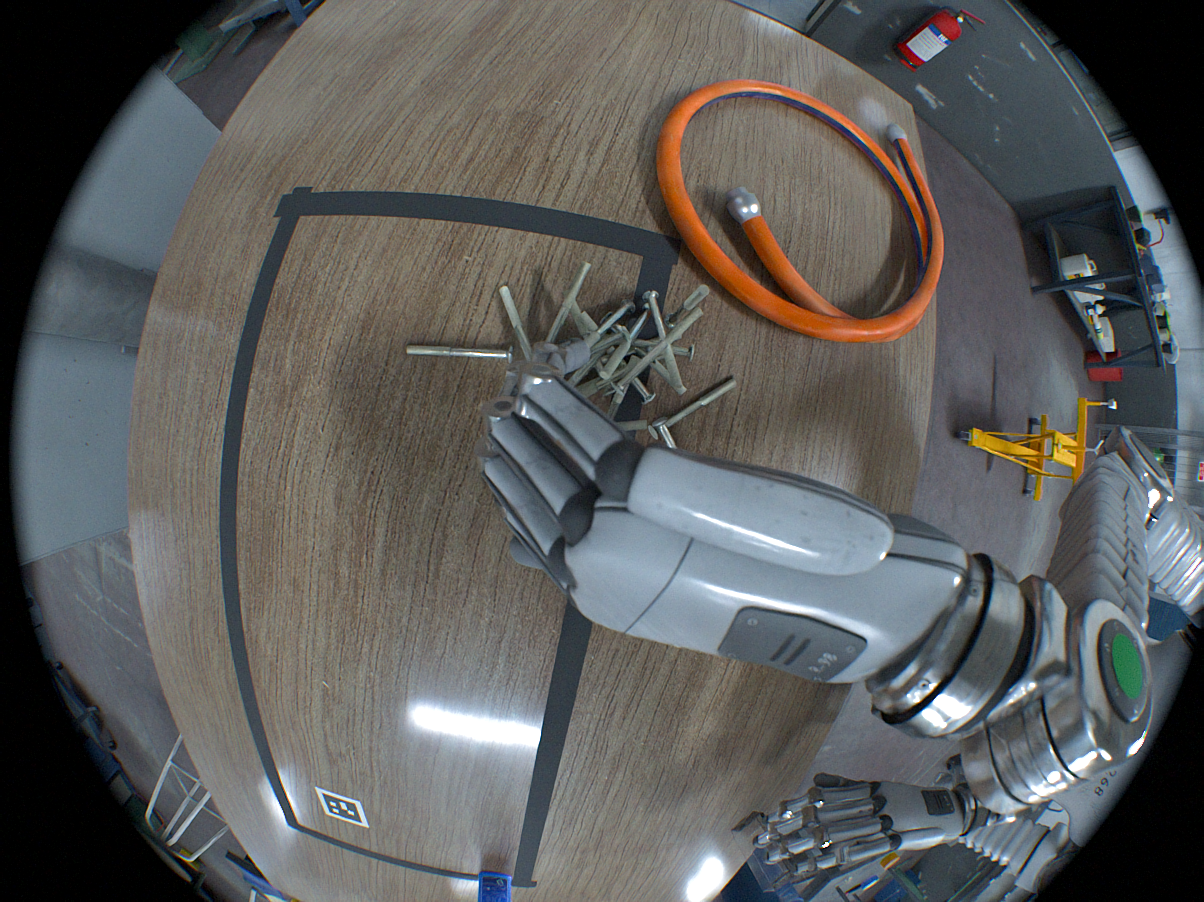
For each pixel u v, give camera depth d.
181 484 0.202
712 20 0.244
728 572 0.100
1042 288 1.368
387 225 0.223
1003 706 0.066
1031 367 1.478
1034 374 1.489
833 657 0.097
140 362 0.179
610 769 0.286
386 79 0.203
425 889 0.267
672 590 0.106
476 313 0.241
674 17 0.238
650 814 0.300
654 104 0.246
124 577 0.754
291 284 0.212
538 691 0.268
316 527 0.231
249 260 0.201
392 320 0.231
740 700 0.300
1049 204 1.139
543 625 0.265
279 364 0.217
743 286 0.251
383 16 0.185
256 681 0.224
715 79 0.252
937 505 1.346
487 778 0.267
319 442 0.228
